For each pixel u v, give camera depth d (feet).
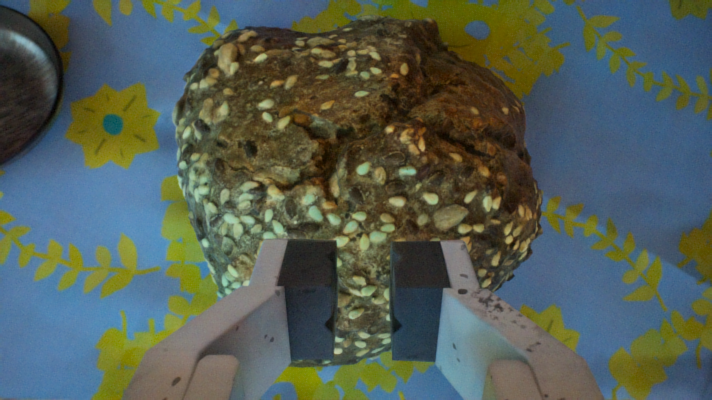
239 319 0.252
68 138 0.521
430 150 0.416
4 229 0.496
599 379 0.541
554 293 0.554
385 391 0.512
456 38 0.599
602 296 0.560
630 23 0.634
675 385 0.551
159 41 0.553
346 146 0.426
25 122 0.511
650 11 0.641
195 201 0.454
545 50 0.611
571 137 0.593
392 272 0.318
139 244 0.509
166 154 0.530
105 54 0.543
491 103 0.487
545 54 0.610
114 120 0.530
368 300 0.416
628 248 0.574
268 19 0.574
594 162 0.590
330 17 0.584
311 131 0.431
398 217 0.412
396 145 0.406
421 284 0.280
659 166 0.600
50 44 0.499
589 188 0.583
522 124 0.534
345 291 0.415
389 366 0.517
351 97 0.430
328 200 0.408
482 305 0.262
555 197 0.575
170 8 0.562
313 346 0.303
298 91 0.445
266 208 0.415
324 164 0.420
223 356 0.228
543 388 0.211
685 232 0.588
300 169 0.414
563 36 0.618
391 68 0.449
